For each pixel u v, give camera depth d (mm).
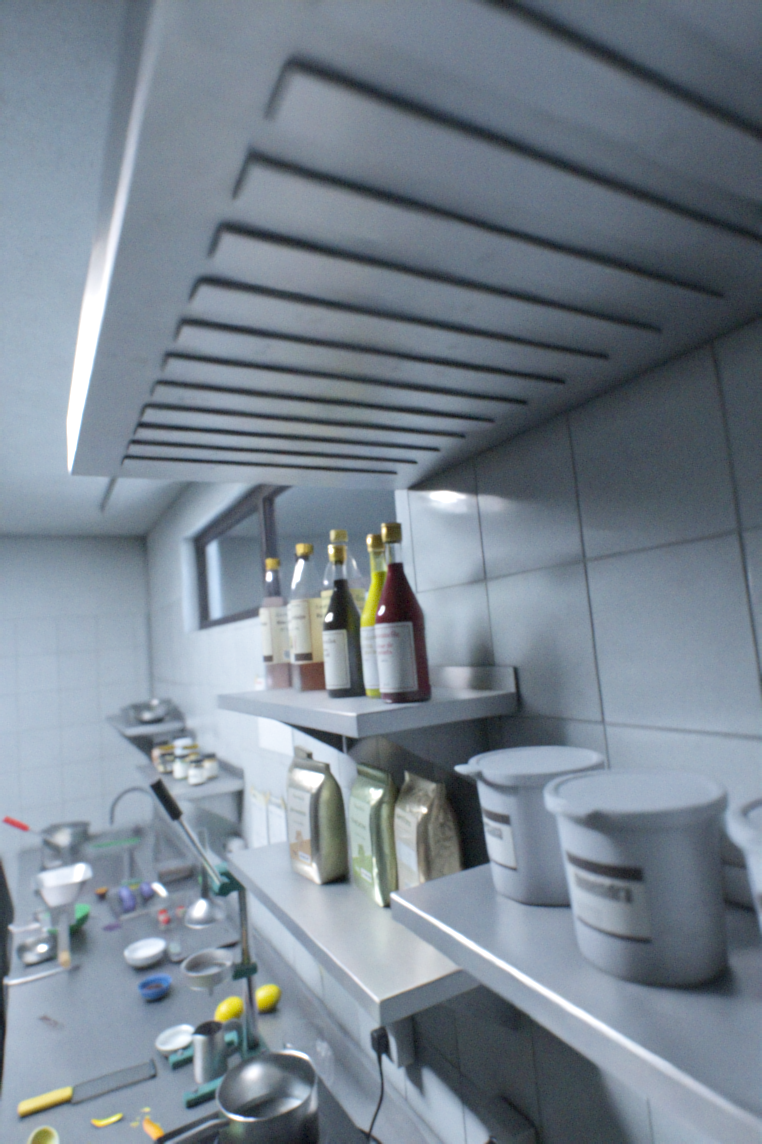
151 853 3154
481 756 772
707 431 657
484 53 296
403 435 843
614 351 649
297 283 481
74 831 3214
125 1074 1475
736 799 640
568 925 619
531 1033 921
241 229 414
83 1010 1772
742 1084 392
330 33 286
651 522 719
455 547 1052
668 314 580
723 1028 447
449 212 414
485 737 981
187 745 2367
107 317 506
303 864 1189
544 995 512
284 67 301
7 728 3425
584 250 469
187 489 2839
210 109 321
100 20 752
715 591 654
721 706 651
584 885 539
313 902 1078
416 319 550
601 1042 460
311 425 775
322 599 1180
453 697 905
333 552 1081
